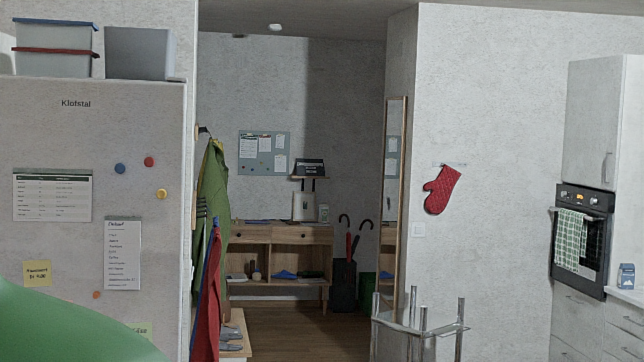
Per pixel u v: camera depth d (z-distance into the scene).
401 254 4.574
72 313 0.280
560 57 4.492
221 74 6.484
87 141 2.049
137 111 2.062
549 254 4.603
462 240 4.504
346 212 6.779
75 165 2.050
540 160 4.535
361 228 6.774
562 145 4.548
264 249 6.675
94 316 0.293
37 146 2.029
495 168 4.494
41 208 2.044
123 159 2.068
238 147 6.559
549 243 4.596
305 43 6.574
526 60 4.460
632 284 3.950
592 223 4.133
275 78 6.561
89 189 2.059
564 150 4.526
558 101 4.517
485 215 4.512
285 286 6.754
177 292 2.127
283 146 6.619
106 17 2.645
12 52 2.561
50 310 0.271
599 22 4.511
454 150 4.442
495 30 4.412
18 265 2.051
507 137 4.487
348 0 4.358
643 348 3.684
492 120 4.462
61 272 2.071
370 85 6.702
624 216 4.006
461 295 4.537
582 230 4.165
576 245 4.176
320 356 5.414
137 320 2.117
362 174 6.769
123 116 2.057
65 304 0.291
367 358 5.410
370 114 6.727
